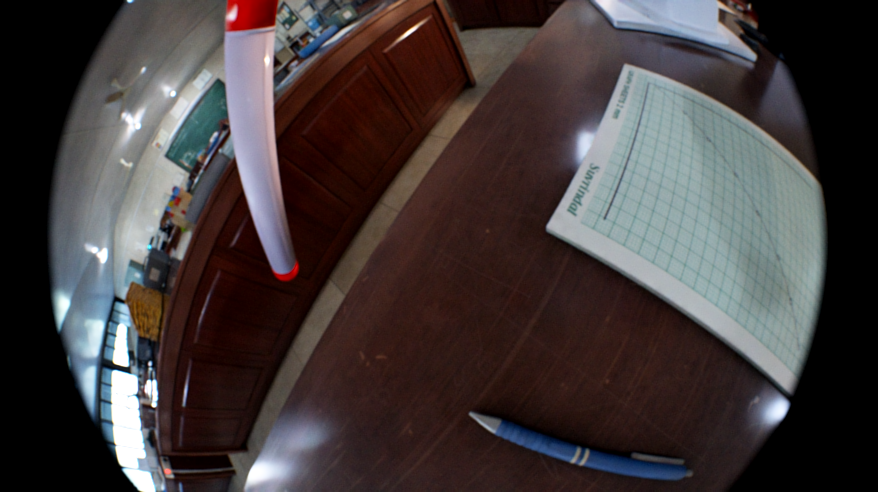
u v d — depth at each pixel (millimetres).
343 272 1398
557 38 208
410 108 1342
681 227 89
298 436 135
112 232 2654
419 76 1272
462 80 1563
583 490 60
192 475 593
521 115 176
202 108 4402
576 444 76
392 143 1361
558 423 86
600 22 196
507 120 179
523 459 83
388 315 151
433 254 156
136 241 3669
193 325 735
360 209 1385
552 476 72
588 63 172
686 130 102
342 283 1366
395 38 1024
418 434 109
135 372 1326
